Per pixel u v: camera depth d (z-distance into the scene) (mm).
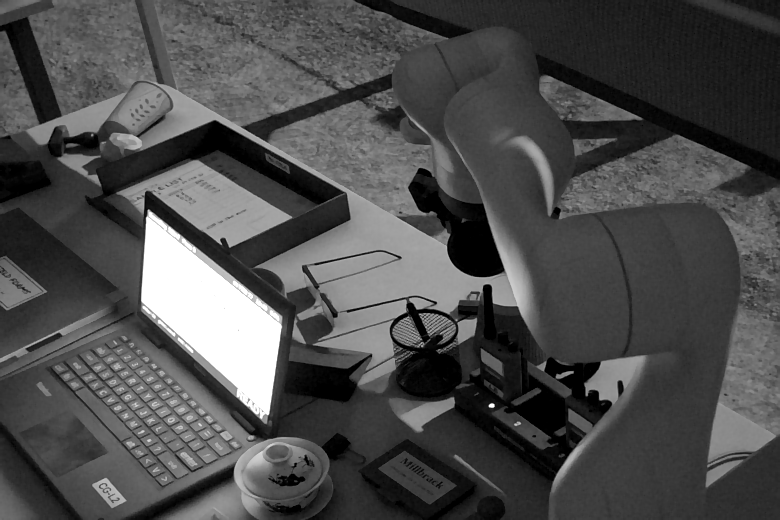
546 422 1543
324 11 4126
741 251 2942
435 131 960
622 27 1456
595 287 659
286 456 1421
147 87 2196
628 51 1475
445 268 1833
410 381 1607
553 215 1160
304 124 3559
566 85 3622
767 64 1317
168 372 1666
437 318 1743
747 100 1372
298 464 1436
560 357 688
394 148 3421
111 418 1601
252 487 1430
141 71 3886
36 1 2542
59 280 1809
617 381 1557
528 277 690
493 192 773
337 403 1622
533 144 798
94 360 1695
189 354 1655
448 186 1090
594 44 1517
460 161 1033
